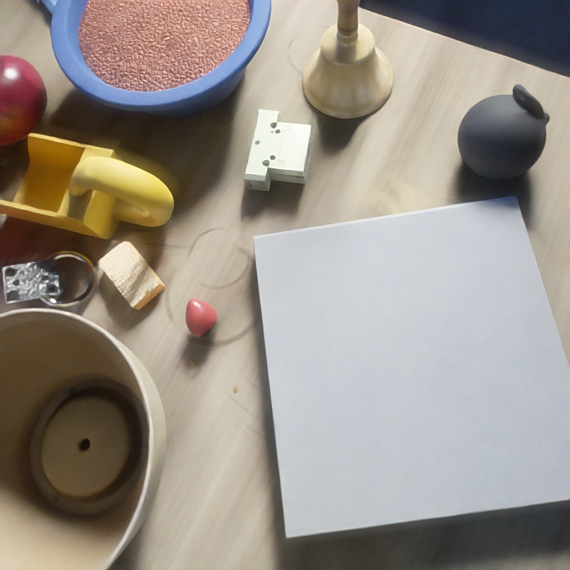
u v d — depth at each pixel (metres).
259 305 0.424
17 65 0.452
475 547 0.354
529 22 1.490
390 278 0.396
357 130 0.473
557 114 0.462
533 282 0.387
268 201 0.455
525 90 0.391
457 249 0.400
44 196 0.472
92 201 0.412
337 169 0.461
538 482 0.341
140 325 0.426
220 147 0.478
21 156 0.493
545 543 0.351
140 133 0.491
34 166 0.484
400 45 0.501
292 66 0.503
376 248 0.406
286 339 0.387
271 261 0.409
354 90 0.460
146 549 0.370
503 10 1.512
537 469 0.344
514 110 0.393
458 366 0.370
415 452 0.354
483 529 0.357
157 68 0.433
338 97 0.466
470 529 0.358
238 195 0.460
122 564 0.368
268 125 0.452
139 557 0.368
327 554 0.359
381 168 0.457
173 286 0.436
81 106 0.507
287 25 0.520
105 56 0.444
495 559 0.350
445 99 0.476
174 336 0.421
